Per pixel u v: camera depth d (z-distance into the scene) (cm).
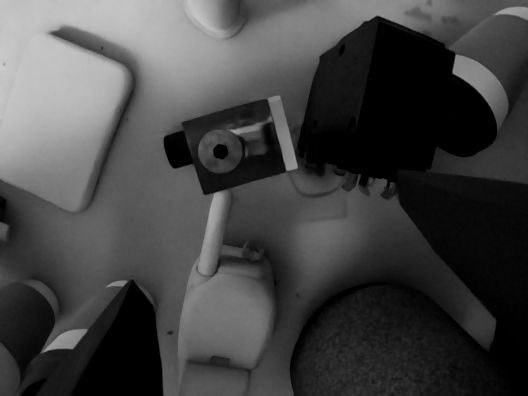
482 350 15.4
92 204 20.2
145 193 20.5
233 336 19.1
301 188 21.7
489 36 15.9
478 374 13.3
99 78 17.2
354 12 19.0
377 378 14.6
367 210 22.7
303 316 24.4
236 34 18.6
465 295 26.3
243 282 18.3
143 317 6.8
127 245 21.2
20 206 19.5
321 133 15.9
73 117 17.5
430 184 6.0
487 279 5.3
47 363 12.0
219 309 18.5
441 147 20.0
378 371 15.0
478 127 15.4
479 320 27.5
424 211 6.6
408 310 18.7
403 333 16.7
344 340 18.4
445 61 11.3
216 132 10.0
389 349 15.9
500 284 5.0
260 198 21.5
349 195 22.2
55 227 20.2
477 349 15.2
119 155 19.6
